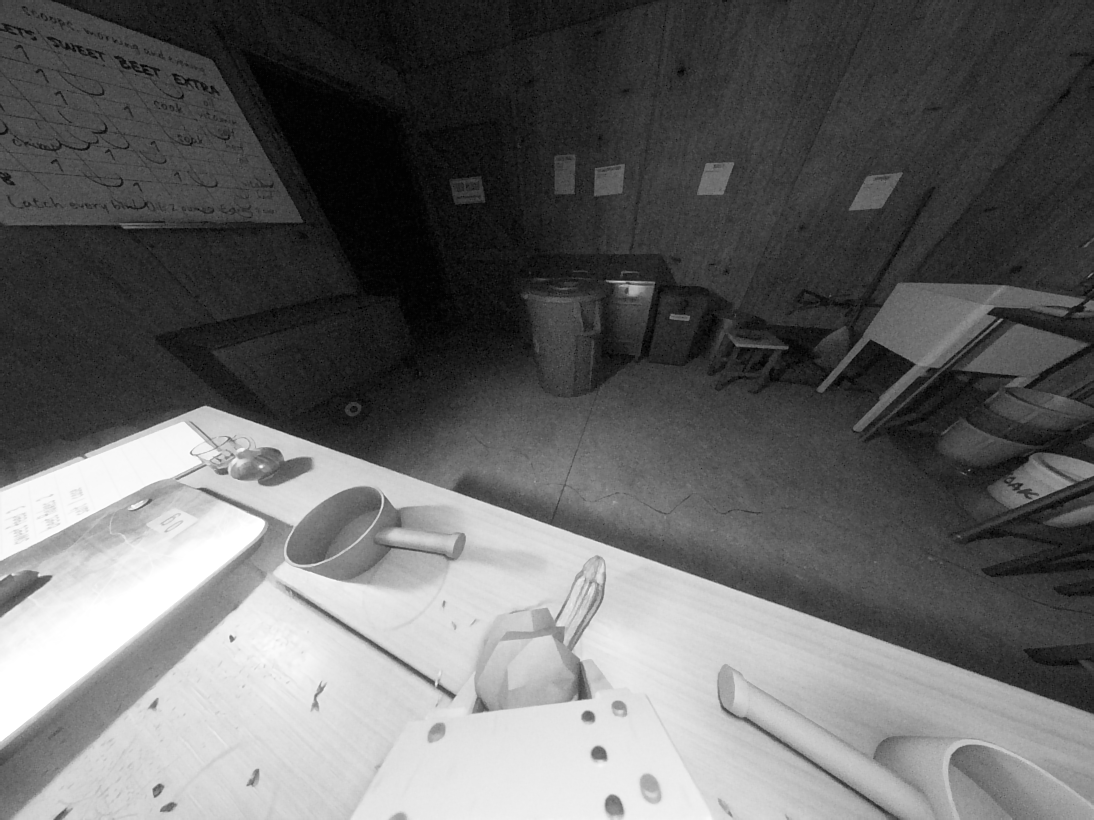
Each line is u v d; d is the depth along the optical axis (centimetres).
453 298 331.2
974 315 111.8
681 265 240.8
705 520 116.6
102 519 29.6
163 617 22.8
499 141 217.7
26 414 106.3
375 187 817.7
